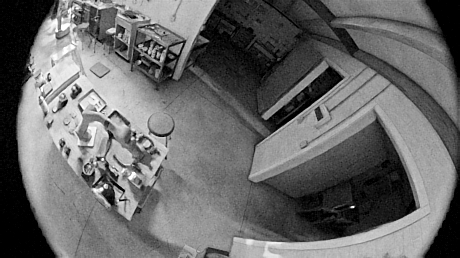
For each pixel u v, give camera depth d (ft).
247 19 15.573
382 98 2.558
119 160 2.091
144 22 4.845
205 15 4.891
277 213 6.896
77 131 1.337
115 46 5.239
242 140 8.502
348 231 8.607
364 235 1.366
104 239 1.861
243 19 15.678
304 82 8.300
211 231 4.539
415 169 1.002
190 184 5.259
